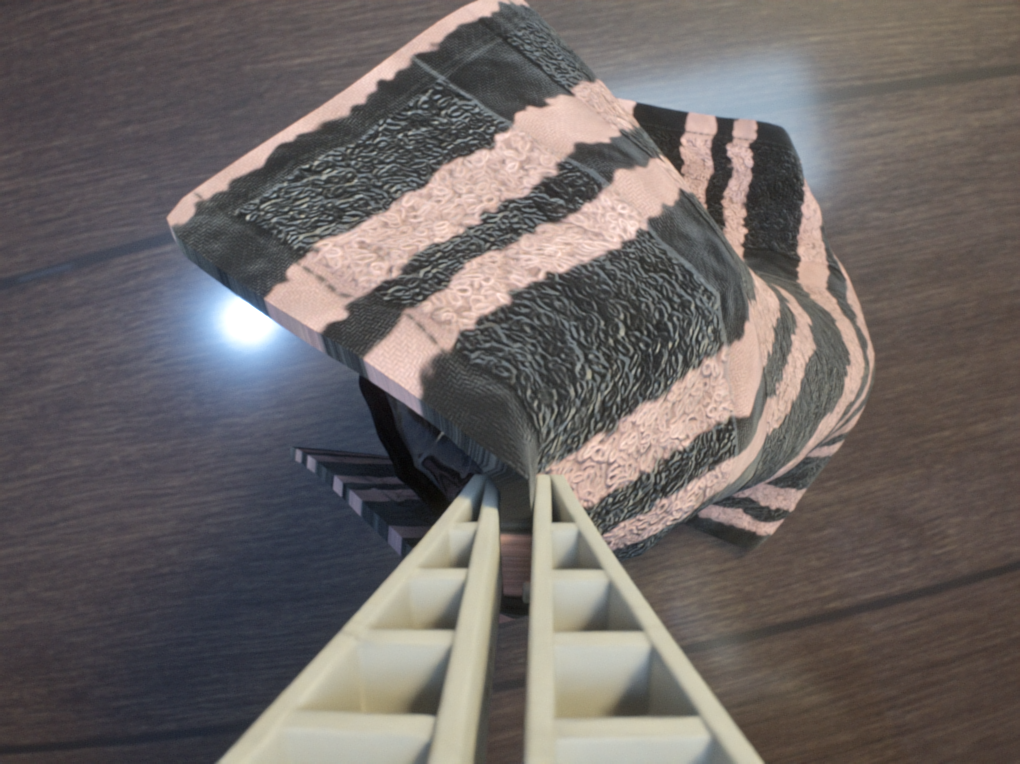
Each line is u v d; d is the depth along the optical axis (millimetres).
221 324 343
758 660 366
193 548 359
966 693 370
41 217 335
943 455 351
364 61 326
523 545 98
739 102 328
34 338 344
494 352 101
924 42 323
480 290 110
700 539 357
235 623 364
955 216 334
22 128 329
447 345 101
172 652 367
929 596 362
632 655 65
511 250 117
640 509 128
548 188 129
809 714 371
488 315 106
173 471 353
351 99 136
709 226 142
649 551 358
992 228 335
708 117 323
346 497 207
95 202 335
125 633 366
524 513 95
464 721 55
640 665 65
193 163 332
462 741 53
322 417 349
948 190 333
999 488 353
